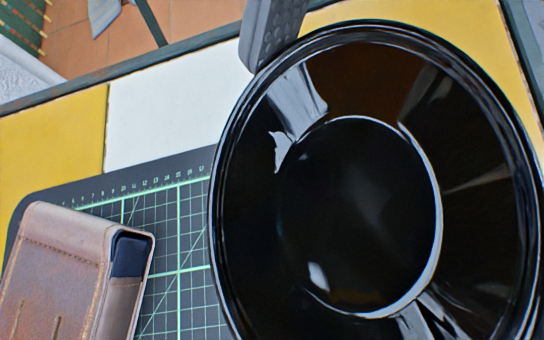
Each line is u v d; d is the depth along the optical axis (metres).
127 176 0.229
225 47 0.236
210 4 1.209
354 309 0.080
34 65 0.744
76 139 0.255
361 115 0.092
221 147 0.089
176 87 0.240
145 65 0.256
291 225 0.090
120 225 0.182
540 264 0.063
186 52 0.249
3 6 1.268
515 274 0.066
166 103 0.239
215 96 0.228
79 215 0.186
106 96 0.259
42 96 0.278
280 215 0.091
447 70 0.080
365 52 0.088
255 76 0.091
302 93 0.094
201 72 0.237
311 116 0.095
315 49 0.091
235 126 0.090
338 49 0.090
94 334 0.163
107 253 0.171
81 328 0.163
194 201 0.209
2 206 0.259
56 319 0.168
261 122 0.093
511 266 0.067
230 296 0.079
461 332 0.068
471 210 0.075
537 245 0.064
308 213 0.090
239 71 0.228
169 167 0.221
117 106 0.251
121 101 0.252
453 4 0.196
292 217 0.091
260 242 0.088
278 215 0.092
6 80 1.067
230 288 0.080
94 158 0.245
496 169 0.073
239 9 1.164
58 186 0.244
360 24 0.086
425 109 0.084
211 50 0.239
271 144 0.094
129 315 0.188
